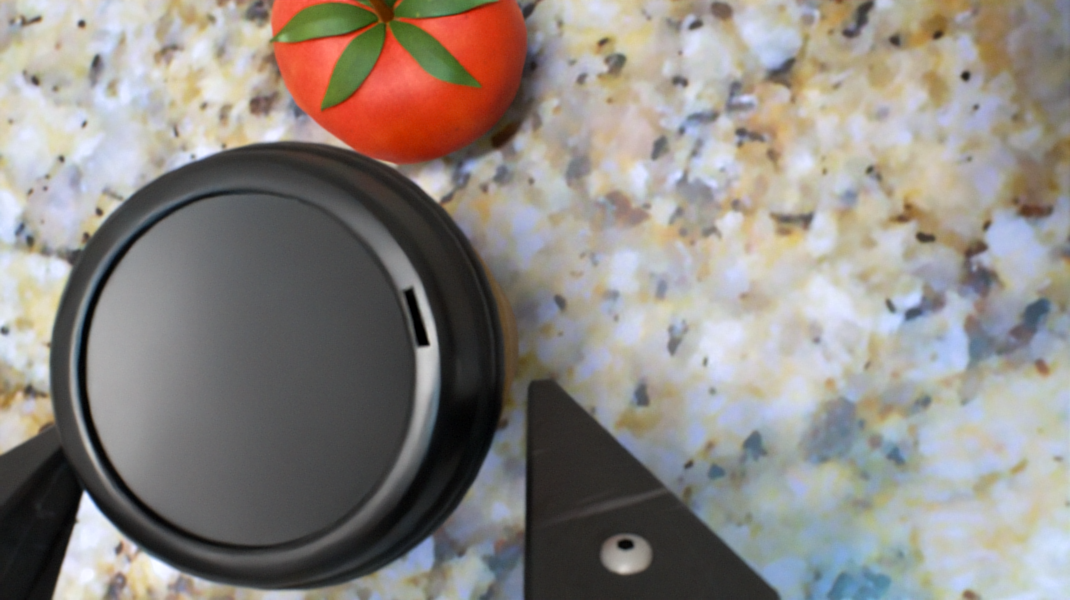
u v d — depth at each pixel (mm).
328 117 181
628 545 88
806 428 202
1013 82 198
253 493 109
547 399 123
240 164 107
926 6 200
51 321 227
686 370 206
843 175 202
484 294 115
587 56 210
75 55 228
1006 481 196
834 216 202
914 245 200
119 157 225
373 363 106
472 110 182
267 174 106
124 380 112
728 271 205
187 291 111
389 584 214
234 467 109
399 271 103
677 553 89
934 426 199
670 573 86
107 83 226
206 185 108
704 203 206
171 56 224
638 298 208
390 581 214
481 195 213
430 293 103
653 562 87
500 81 181
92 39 227
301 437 108
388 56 174
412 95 175
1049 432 195
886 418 200
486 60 177
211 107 222
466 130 186
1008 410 197
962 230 199
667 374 207
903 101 201
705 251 206
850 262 202
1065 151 196
